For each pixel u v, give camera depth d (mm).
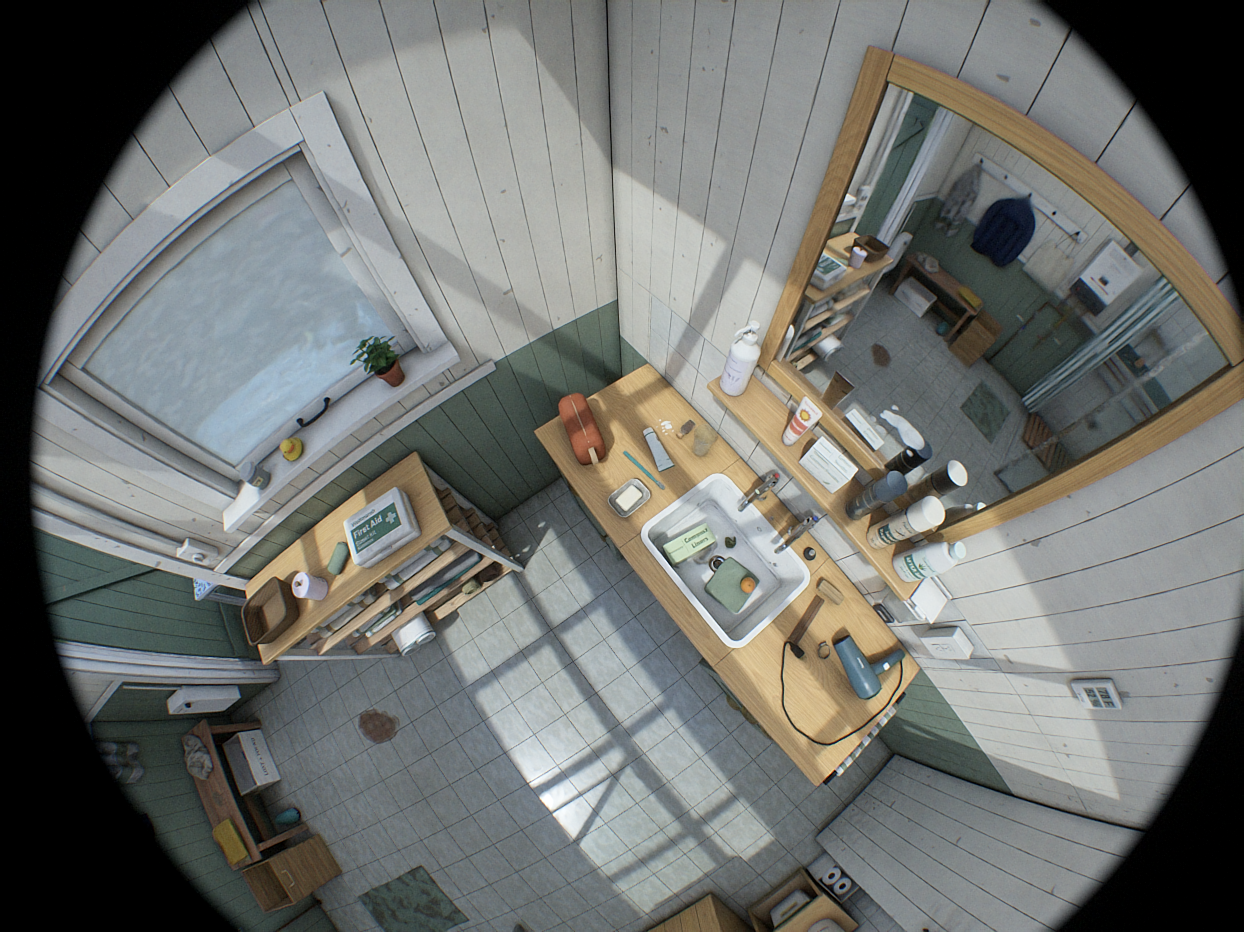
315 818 1122
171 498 531
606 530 1108
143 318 311
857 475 793
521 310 1043
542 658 1685
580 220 907
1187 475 174
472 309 922
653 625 1775
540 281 1001
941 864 648
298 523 973
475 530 1576
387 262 644
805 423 736
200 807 676
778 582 1192
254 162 298
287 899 666
